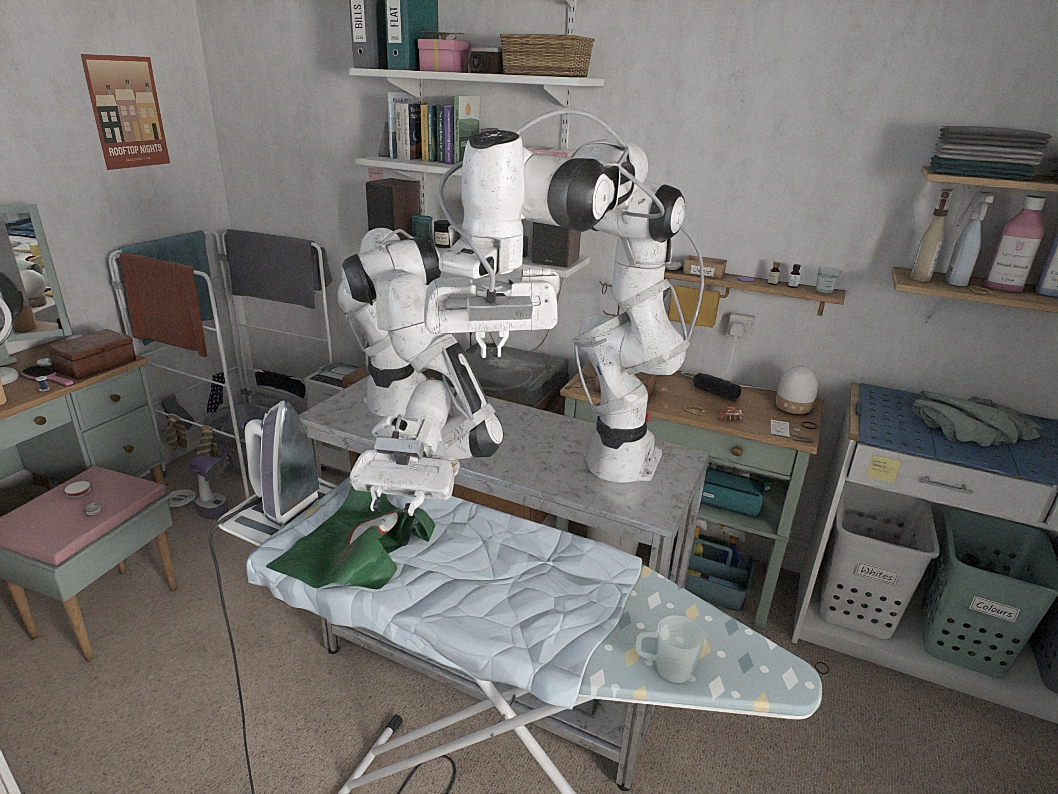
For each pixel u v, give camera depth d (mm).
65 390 2255
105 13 2545
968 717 2094
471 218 908
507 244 911
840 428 2407
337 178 2911
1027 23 1777
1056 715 2077
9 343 2487
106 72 2593
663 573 1486
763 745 1978
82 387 2307
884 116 1990
